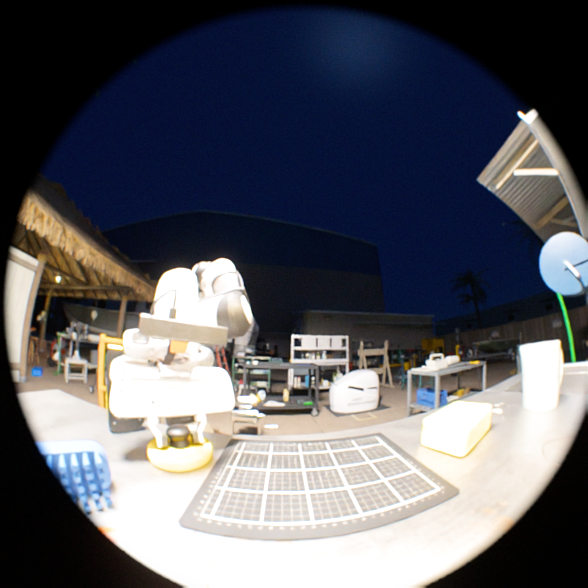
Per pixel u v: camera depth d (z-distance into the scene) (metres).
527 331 5.512
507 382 0.451
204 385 0.272
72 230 1.698
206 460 0.199
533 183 0.729
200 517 0.099
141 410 0.179
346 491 0.158
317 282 22.062
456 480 0.131
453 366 2.256
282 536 0.093
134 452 0.167
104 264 2.600
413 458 0.205
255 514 0.119
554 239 0.582
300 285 21.602
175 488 0.131
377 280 23.682
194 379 0.263
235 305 0.362
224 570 0.051
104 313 5.413
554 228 1.019
